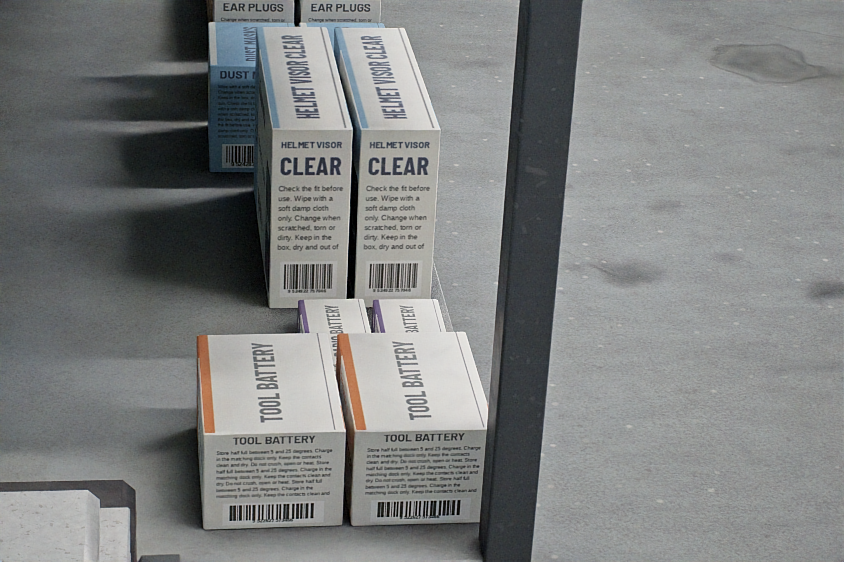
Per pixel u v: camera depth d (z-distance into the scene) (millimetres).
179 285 2057
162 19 2798
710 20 3542
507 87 3187
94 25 2761
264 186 2069
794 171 2934
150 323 1979
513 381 1557
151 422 1807
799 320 2498
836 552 2031
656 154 2966
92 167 2319
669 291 2553
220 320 1992
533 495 1608
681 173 2905
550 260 1512
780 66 3343
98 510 1005
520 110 1454
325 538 1653
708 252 2665
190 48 2698
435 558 1635
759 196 2844
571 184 2848
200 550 1628
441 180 2836
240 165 2323
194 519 1668
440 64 3266
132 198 2246
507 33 3422
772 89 3241
